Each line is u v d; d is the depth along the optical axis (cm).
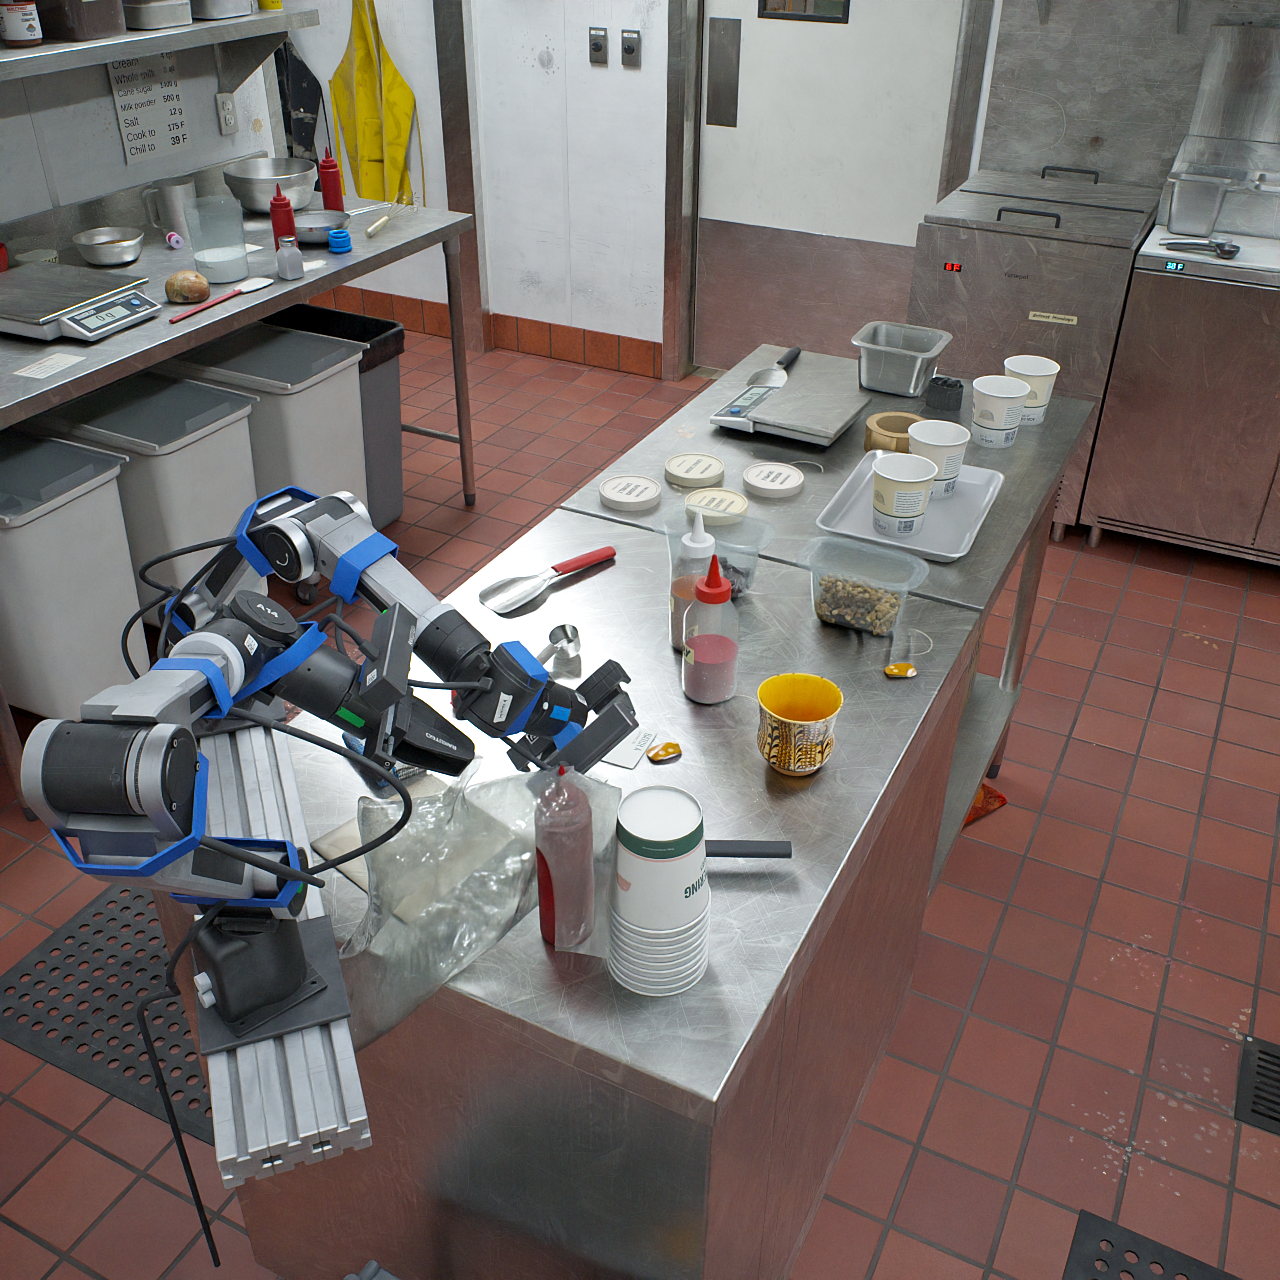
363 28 478.8
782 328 477.4
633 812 113.8
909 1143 210.3
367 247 330.5
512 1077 123.6
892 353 239.0
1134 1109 216.1
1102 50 373.9
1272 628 346.6
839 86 425.0
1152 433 352.9
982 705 272.7
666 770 148.0
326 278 310.8
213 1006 111.8
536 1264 140.2
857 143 431.4
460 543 384.9
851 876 142.1
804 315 470.8
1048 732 306.1
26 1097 216.7
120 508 277.9
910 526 195.2
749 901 130.0
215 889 94.9
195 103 357.3
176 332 274.4
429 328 540.7
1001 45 385.6
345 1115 104.3
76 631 275.2
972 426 227.2
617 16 437.5
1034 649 337.2
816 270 460.1
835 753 150.9
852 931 151.9
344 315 375.4
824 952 139.1
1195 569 374.1
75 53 285.1
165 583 305.4
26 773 79.6
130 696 84.8
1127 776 292.0
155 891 138.9
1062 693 320.0
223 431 296.8
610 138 460.8
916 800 170.9
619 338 499.4
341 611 118.2
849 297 459.3
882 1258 193.2
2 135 307.4
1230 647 338.5
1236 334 330.5
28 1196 201.1
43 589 263.8
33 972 239.6
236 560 130.9
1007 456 222.7
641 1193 123.0
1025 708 314.5
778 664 166.9
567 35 449.2
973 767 254.6
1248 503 350.1
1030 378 228.7
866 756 150.4
